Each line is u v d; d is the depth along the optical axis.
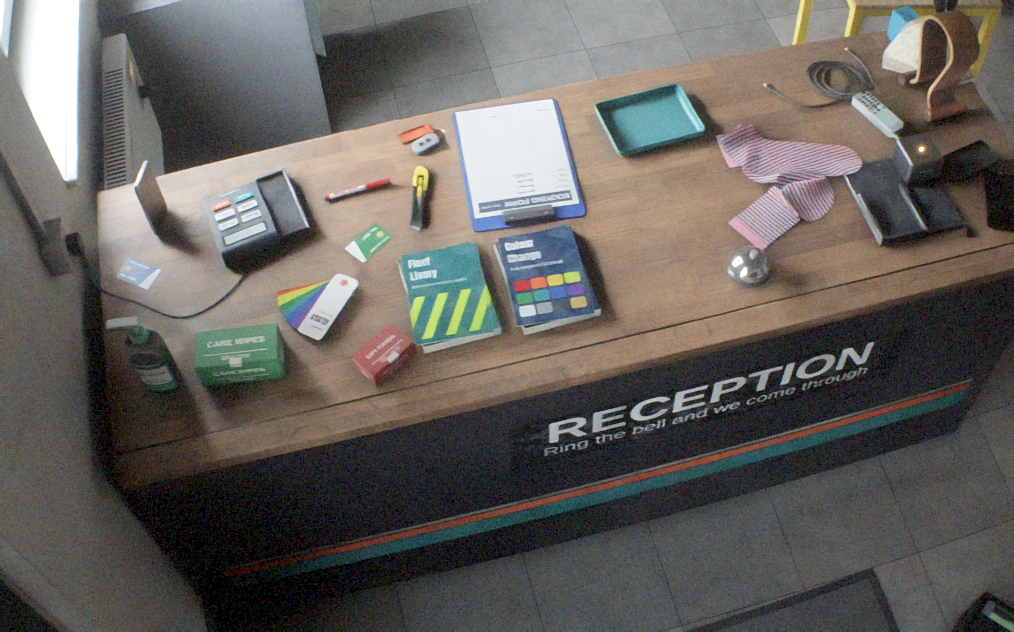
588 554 2.948
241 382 2.181
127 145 2.710
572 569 2.927
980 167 2.420
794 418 2.701
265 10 3.198
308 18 3.506
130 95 2.853
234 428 2.134
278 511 2.419
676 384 2.393
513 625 2.849
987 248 2.313
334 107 3.800
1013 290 2.464
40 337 1.955
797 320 2.227
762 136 2.482
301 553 2.625
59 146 2.422
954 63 2.352
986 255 2.302
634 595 2.884
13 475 1.634
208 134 3.545
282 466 2.259
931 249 2.313
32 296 1.956
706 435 2.644
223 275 2.316
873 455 3.059
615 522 2.943
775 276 2.284
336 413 2.142
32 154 2.134
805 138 2.478
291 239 2.345
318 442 2.129
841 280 2.275
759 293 2.263
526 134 2.490
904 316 2.418
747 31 3.958
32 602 1.600
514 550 2.927
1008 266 2.286
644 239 2.339
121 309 2.278
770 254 2.313
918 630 2.796
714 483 2.901
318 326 2.222
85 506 1.989
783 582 2.887
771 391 2.542
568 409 2.361
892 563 2.901
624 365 2.184
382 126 2.520
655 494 2.857
